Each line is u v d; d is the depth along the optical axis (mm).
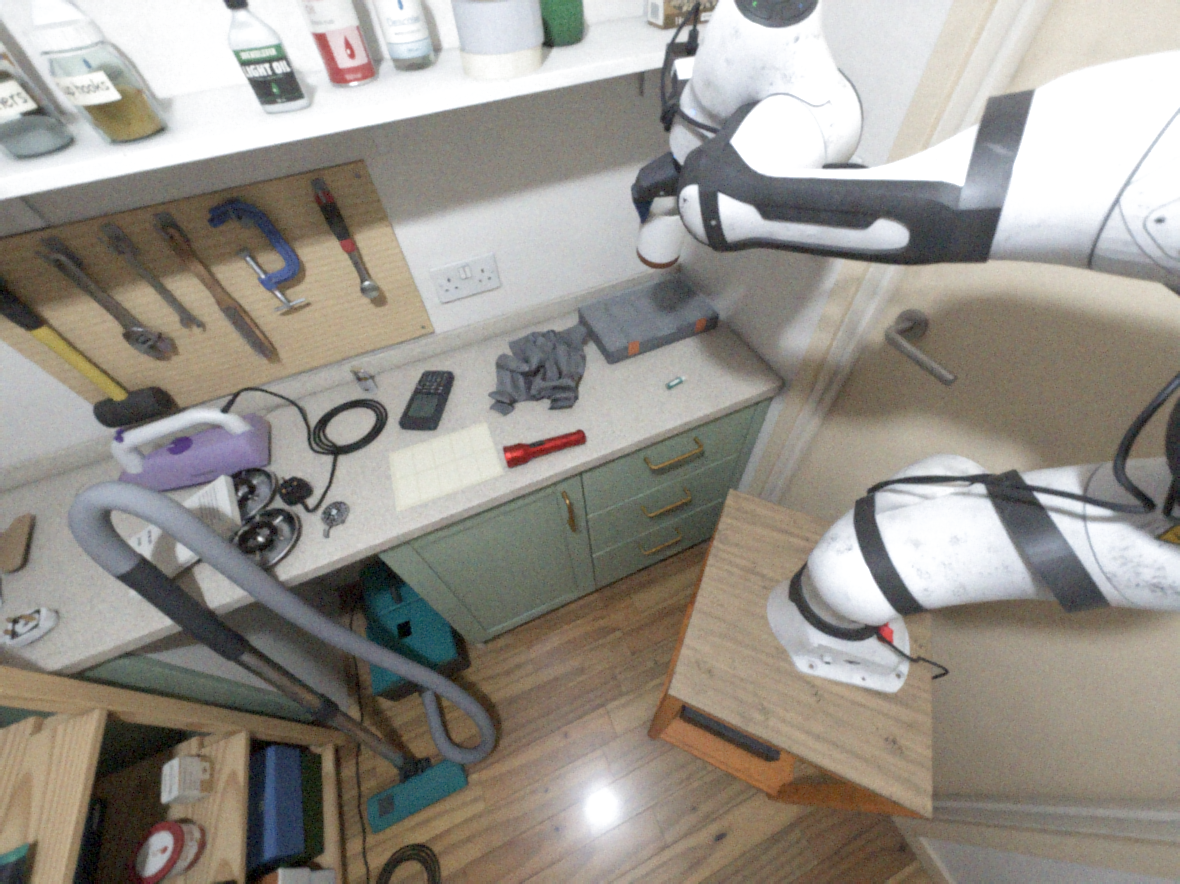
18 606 771
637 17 788
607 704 1412
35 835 634
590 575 1397
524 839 1227
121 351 834
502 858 1206
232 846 891
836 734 679
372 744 1122
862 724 685
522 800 1278
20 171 486
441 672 1396
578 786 1291
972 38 491
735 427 1086
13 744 705
